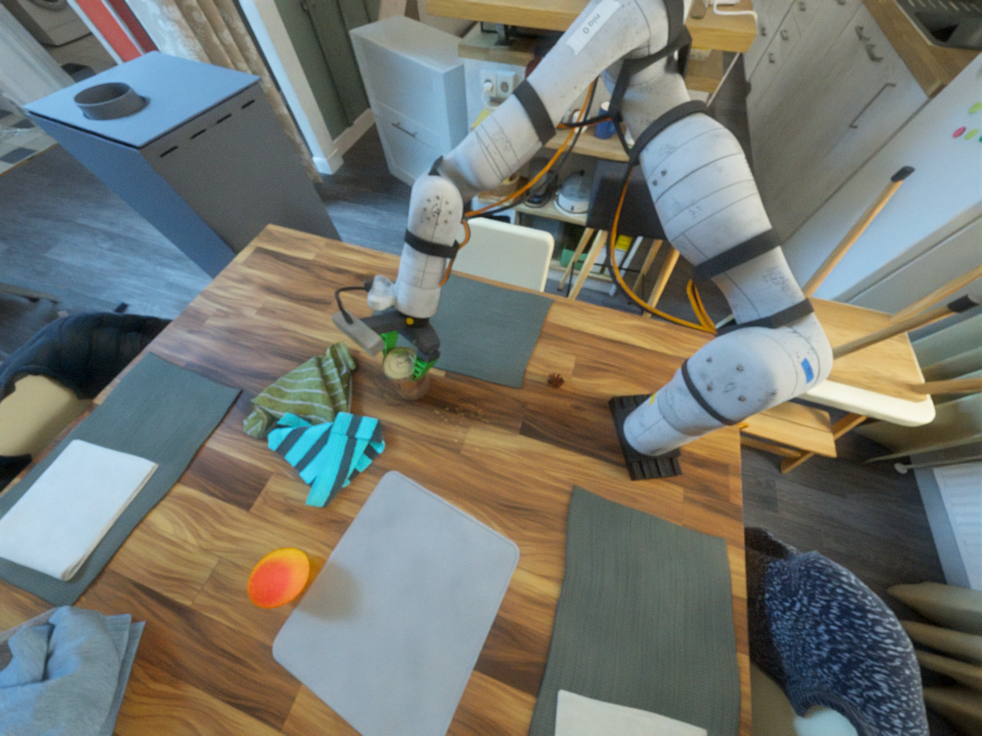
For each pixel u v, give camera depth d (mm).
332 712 451
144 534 557
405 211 2141
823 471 1335
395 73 1646
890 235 1103
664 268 1110
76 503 576
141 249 1967
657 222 914
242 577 527
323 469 592
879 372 942
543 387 692
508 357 726
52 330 684
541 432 645
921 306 970
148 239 2009
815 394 948
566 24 923
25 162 2411
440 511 574
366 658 478
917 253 1042
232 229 1114
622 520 566
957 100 1015
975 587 1027
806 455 1238
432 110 1634
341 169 2372
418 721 446
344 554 542
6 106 2661
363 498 585
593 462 616
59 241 2000
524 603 511
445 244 442
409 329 530
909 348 982
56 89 2402
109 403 671
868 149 1324
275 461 617
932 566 1174
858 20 1615
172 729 443
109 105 878
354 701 456
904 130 1166
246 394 684
